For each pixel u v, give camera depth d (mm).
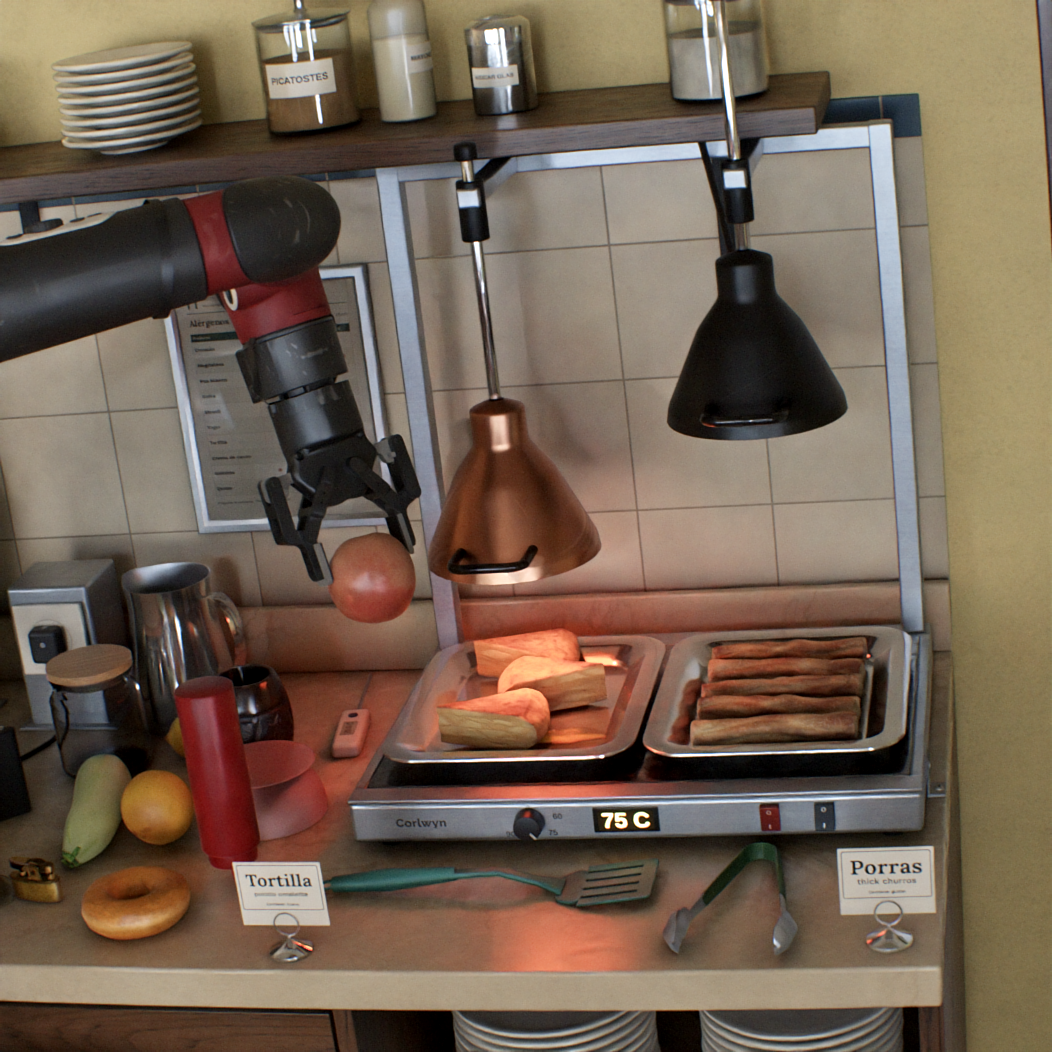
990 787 2500
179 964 1950
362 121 2275
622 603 2472
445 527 2154
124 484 2576
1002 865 2530
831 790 2003
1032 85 2227
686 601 2456
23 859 2094
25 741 2476
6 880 2145
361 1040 1980
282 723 2285
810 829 2018
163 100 2238
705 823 2037
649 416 2425
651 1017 2128
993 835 2520
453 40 2330
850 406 2377
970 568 2417
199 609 2412
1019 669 2445
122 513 2589
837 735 2076
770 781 2036
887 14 2232
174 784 2164
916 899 1827
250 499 2545
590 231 2367
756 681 2178
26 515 2615
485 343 2121
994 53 2224
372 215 2408
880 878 1827
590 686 2237
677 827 2044
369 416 2483
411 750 2147
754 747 2062
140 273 1723
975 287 2311
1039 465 2362
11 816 2281
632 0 2279
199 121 2295
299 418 1908
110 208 2463
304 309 1902
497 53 2176
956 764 2422
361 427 1936
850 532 2425
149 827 2151
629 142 2089
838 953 1838
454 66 2339
